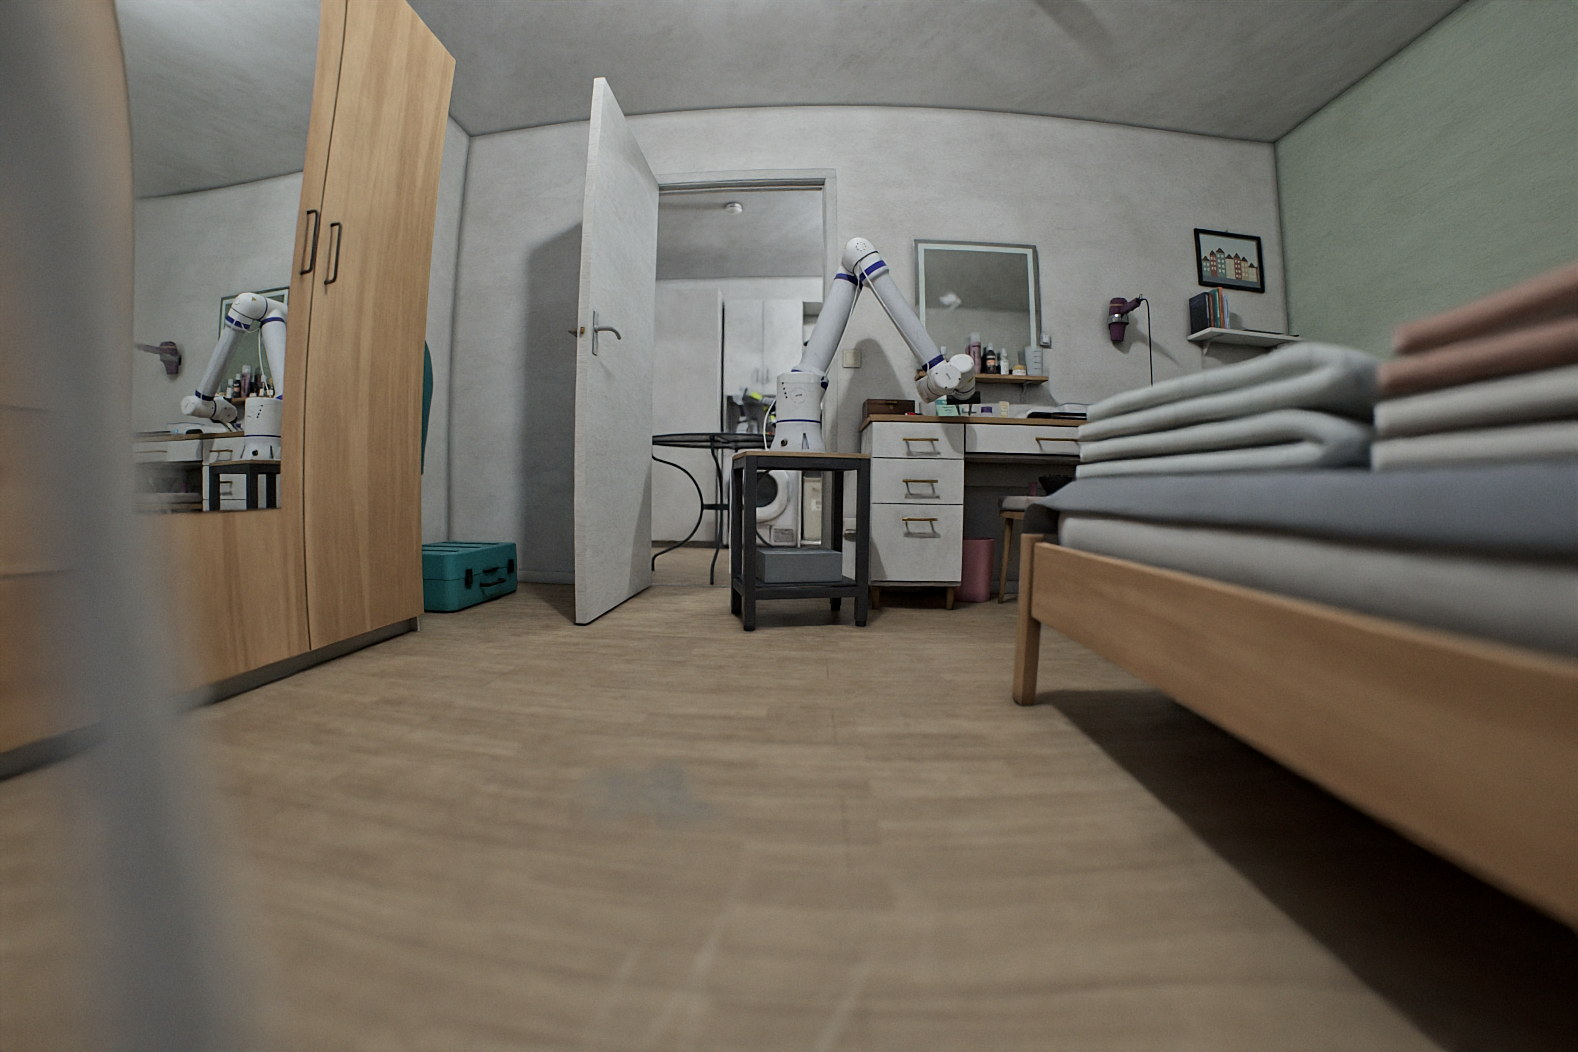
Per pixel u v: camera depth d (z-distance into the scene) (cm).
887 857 69.6
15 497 71.4
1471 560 35.0
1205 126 240.9
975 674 145.4
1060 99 239.9
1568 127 156.2
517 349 280.3
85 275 6.6
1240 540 60.4
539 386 280.2
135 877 6.7
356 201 137.1
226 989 7.3
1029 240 259.2
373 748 93.5
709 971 50.4
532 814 77.7
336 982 44.0
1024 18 191.7
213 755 82.9
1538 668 30.0
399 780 83.4
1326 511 47.8
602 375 206.8
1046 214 257.8
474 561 221.3
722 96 257.0
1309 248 231.0
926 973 49.5
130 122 82.8
